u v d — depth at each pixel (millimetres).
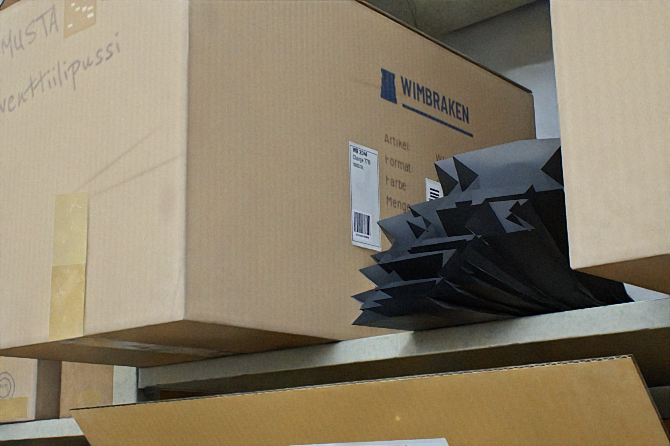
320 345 918
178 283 773
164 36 837
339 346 902
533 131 1260
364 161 972
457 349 818
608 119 602
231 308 803
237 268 816
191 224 786
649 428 606
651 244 571
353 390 726
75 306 850
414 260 768
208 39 836
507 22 1517
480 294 750
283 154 883
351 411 739
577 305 807
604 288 783
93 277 843
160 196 805
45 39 953
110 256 833
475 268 746
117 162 849
